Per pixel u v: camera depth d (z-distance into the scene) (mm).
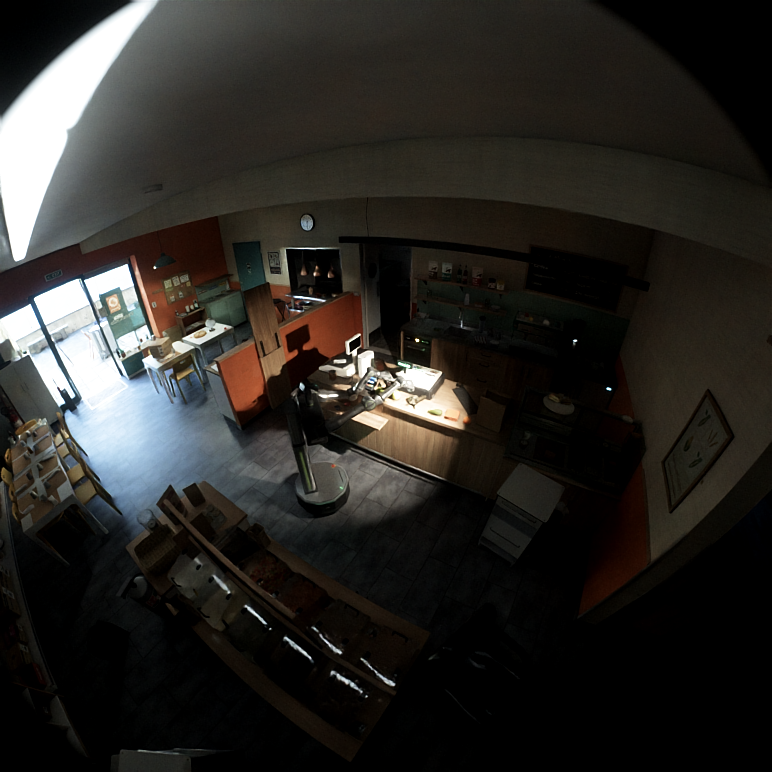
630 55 192
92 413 4745
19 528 2592
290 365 4777
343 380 3526
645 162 610
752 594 1573
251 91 404
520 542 2270
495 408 2618
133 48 179
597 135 570
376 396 2522
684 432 1441
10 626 1467
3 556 2110
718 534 979
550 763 1134
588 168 726
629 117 386
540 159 795
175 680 1681
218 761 1009
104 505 3093
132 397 5126
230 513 2193
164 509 1949
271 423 4388
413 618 2227
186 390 5218
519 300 4030
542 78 332
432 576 2534
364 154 1102
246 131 673
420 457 3333
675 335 1856
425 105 563
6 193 287
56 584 2137
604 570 1916
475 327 4633
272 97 454
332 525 3033
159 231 5284
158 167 835
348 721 1078
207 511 2092
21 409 3809
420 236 4316
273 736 1438
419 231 4278
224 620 1430
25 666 1274
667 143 447
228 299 6981
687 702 1136
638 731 1118
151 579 1684
